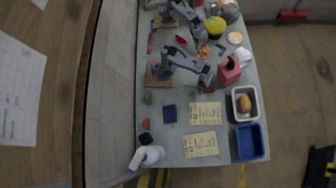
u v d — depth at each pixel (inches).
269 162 52.12
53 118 13.57
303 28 60.18
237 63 25.08
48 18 13.09
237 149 26.37
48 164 12.08
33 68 11.64
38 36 12.07
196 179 56.97
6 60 9.00
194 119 29.28
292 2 49.61
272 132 54.52
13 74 9.67
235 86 29.11
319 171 41.45
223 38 32.00
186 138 28.77
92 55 21.56
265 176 51.19
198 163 27.34
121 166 25.87
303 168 47.80
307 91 54.18
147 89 33.05
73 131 19.10
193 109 29.77
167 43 22.45
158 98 32.03
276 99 56.96
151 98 31.70
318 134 49.11
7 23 8.74
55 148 13.26
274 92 57.77
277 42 62.01
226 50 31.21
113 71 26.91
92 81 21.06
